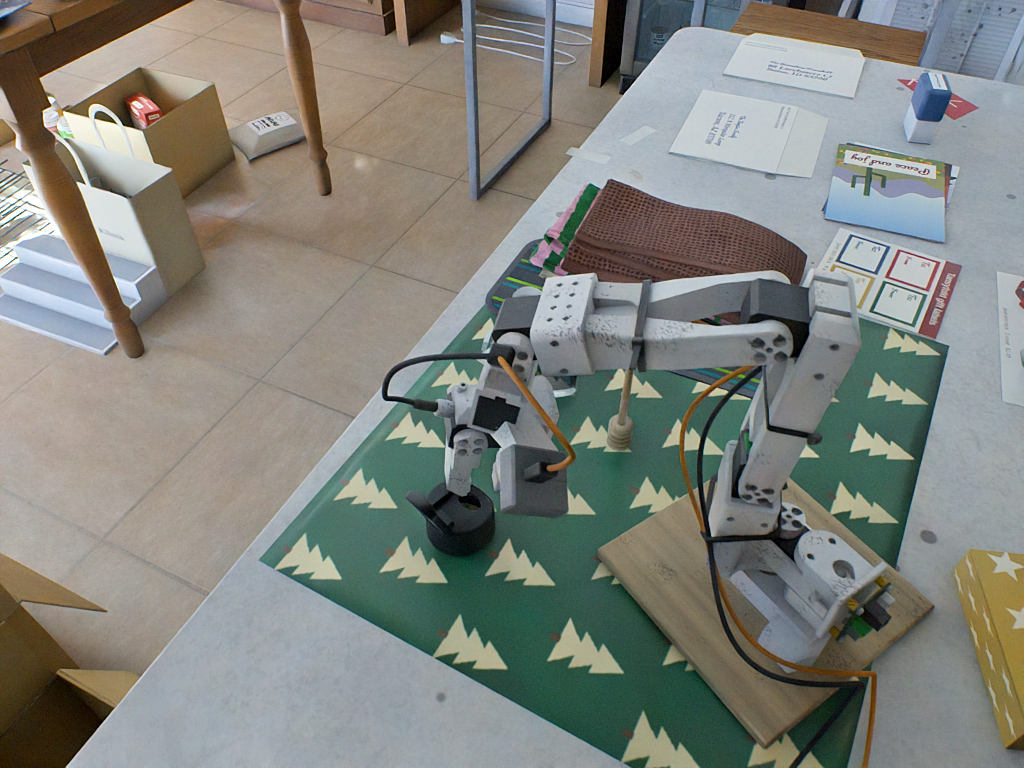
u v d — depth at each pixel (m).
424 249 2.087
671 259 0.783
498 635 0.551
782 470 0.449
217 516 1.501
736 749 0.498
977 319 0.783
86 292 1.873
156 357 1.803
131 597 1.384
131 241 1.856
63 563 1.431
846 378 0.726
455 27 3.089
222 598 0.571
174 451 1.611
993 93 1.117
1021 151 1.007
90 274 1.617
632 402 0.705
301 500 0.631
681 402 0.705
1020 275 0.831
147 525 1.487
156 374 1.765
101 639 1.330
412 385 0.720
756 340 0.391
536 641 0.548
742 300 0.426
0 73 1.298
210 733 0.505
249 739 0.503
